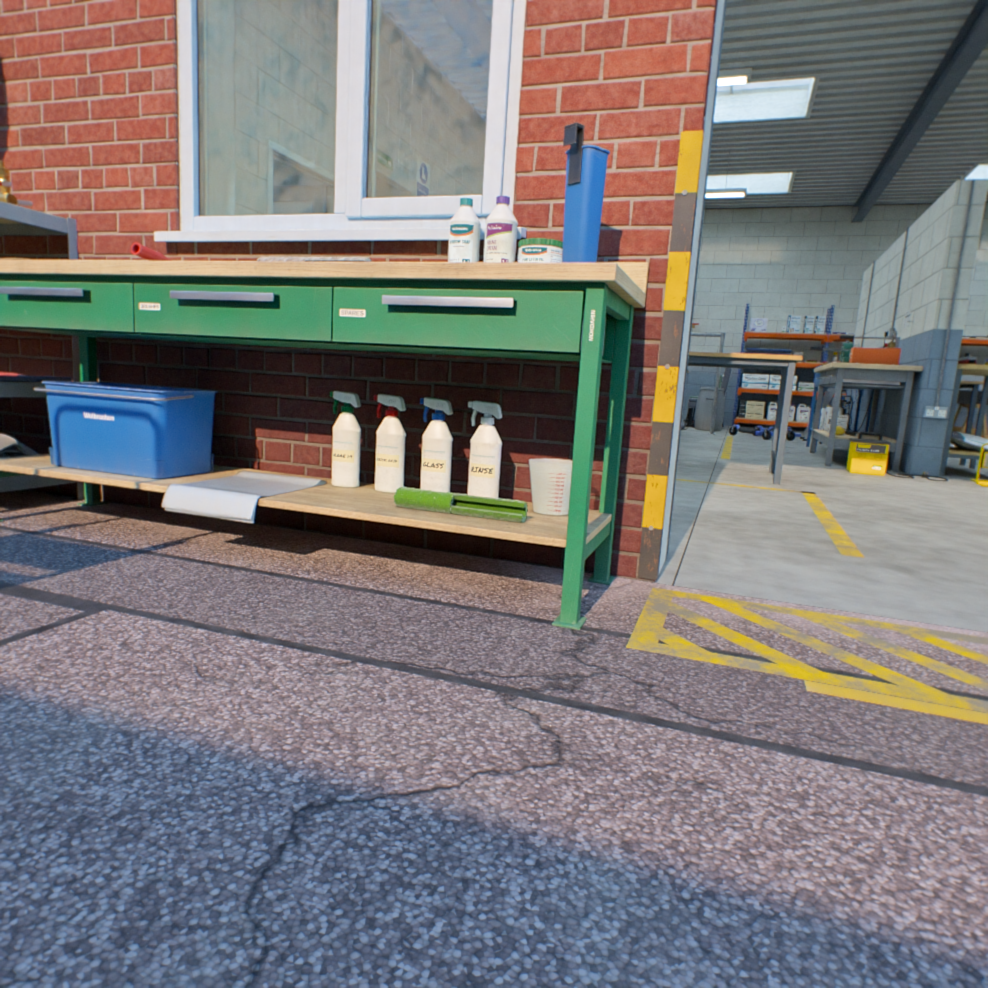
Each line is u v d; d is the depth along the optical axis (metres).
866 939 0.729
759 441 8.524
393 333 1.669
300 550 2.136
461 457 2.163
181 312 1.866
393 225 2.154
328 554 2.109
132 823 0.839
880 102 7.291
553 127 1.940
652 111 1.851
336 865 0.788
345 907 0.728
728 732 1.152
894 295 7.003
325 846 0.818
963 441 5.641
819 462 6.175
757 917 0.749
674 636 1.584
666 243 1.882
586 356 1.521
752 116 7.915
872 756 1.104
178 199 2.395
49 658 1.278
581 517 1.573
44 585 1.675
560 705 1.211
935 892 0.805
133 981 0.628
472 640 1.487
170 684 1.203
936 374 5.429
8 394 2.378
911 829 0.921
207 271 1.789
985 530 3.221
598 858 0.826
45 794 0.885
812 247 11.459
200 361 2.442
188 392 2.102
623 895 0.769
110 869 0.762
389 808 0.896
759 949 0.706
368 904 0.734
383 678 1.276
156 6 2.310
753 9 5.736
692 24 1.793
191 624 1.482
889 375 5.672
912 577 2.262
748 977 0.672
